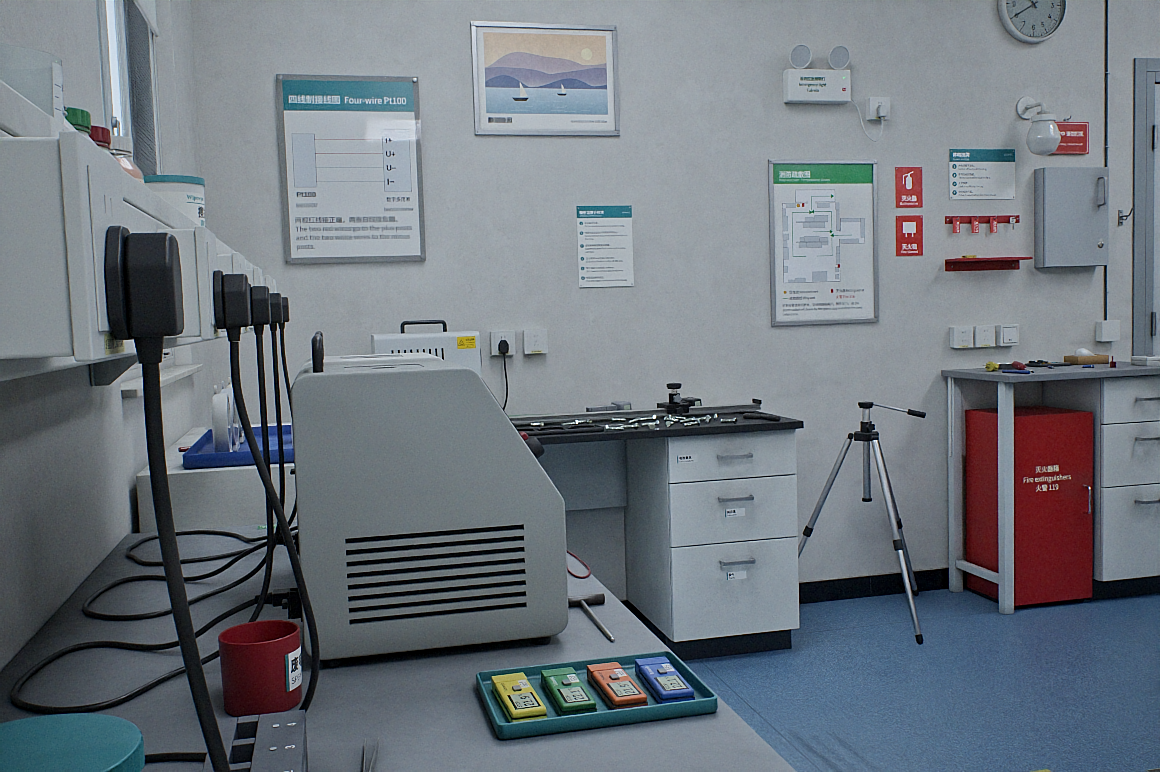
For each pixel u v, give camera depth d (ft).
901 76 13.569
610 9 12.616
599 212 12.730
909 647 11.847
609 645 4.022
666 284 13.003
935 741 9.314
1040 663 11.196
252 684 3.392
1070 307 14.384
